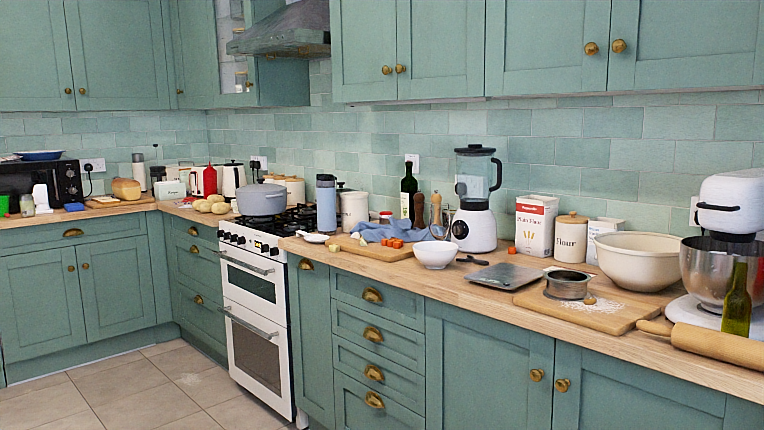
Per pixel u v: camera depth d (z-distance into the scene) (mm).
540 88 1572
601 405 1300
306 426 2472
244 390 2858
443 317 1643
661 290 1518
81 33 3125
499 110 2079
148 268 3293
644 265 1434
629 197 1754
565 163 1905
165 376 3028
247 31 2568
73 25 3087
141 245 3249
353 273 1949
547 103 1924
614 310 1320
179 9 3328
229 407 2694
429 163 2390
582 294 1394
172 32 3433
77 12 3091
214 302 2911
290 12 2414
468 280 1599
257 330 2405
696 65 1265
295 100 2928
